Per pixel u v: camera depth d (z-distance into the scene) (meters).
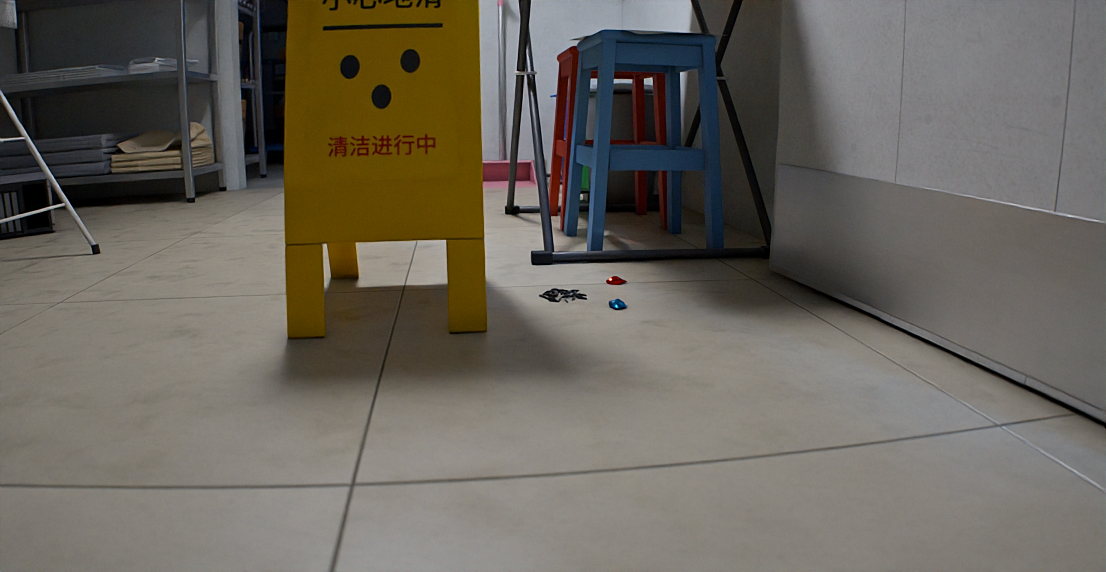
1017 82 0.639
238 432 0.584
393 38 0.854
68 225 1.855
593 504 0.483
